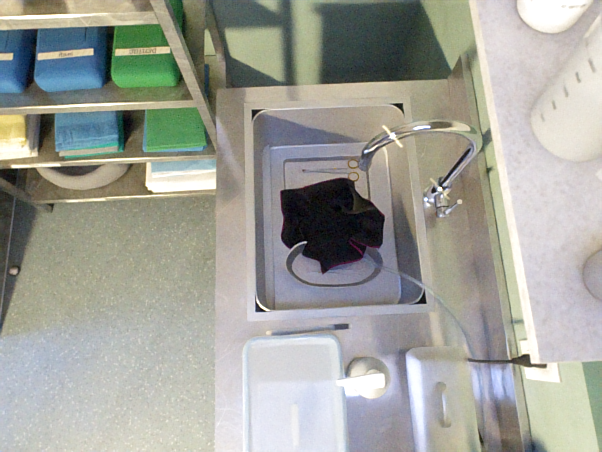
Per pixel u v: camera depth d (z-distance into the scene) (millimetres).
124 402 1798
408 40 1572
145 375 1825
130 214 2002
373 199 1250
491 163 949
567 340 446
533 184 489
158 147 1497
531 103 514
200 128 1515
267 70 1724
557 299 456
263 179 1240
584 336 447
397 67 1746
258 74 1745
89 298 1905
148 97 1188
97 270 1936
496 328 916
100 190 1861
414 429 877
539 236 473
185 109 1534
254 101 1119
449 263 1015
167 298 1906
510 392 866
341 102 1118
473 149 788
